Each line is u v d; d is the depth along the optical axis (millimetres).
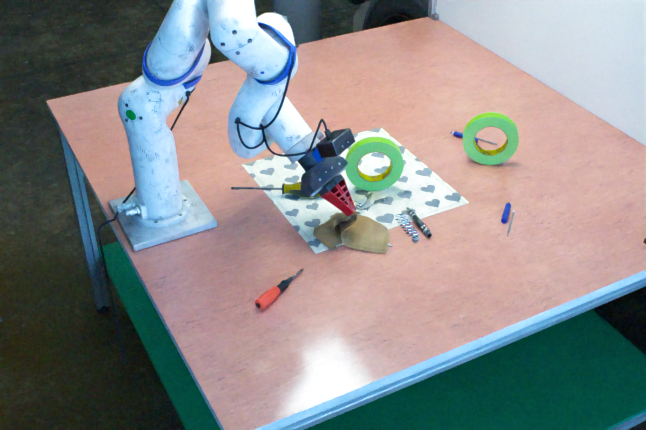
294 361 1475
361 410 2063
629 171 1983
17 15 4761
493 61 2479
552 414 2049
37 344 2579
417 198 1888
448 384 2132
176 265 1696
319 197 1891
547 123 2173
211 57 4279
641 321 2659
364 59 2490
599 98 2177
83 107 2249
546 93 2311
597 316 2339
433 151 2058
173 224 1782
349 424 2027
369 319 1564
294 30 3413
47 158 3477
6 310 2707
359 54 2519
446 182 1944
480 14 2533
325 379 1440
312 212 1845
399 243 1754
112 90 2330
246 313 1578
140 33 4535
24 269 2879
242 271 1680
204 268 1688
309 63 2468
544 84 2356
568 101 2273
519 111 2226
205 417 2045
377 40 2603
